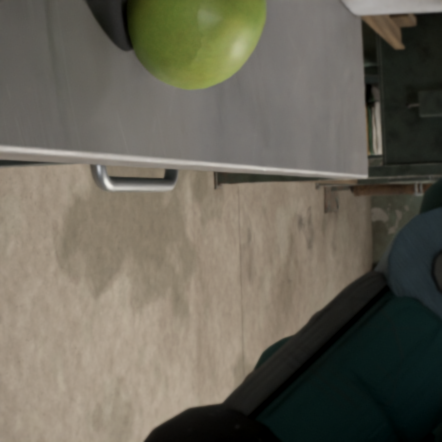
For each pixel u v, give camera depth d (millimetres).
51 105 407
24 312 2151
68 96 421
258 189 3861
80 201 2424
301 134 805
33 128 392
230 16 440
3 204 2086
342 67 977
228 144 624
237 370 3541
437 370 102
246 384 101
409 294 105
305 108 822
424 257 107
